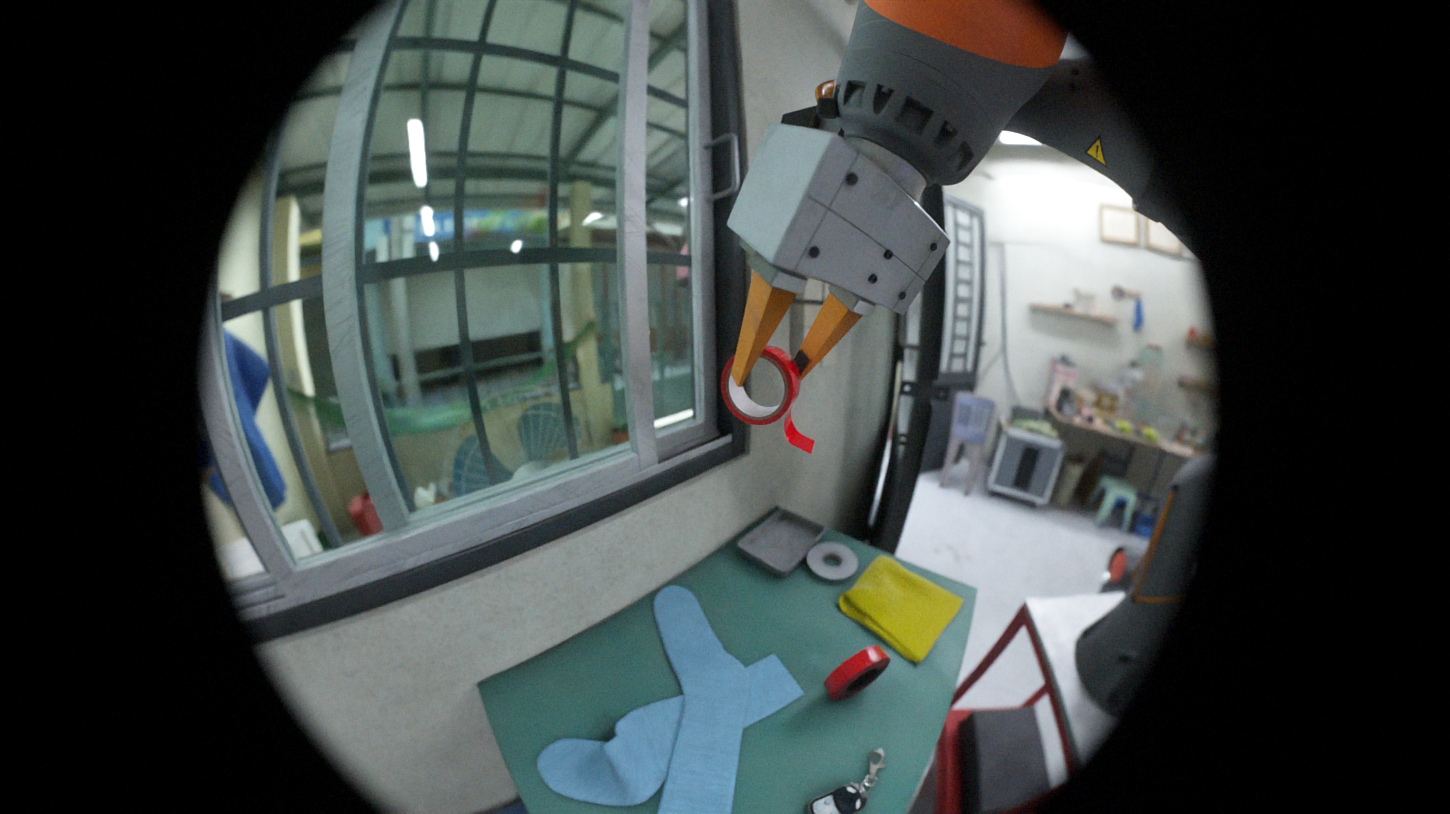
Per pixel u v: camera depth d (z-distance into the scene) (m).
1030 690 0.562
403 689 0.175
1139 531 0.884
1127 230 0.888
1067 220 1.315
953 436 2.023
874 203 0.132
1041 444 1.493
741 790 0.168
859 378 0.877
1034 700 0.403
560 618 0.329
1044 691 0.385
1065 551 1.135
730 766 0.191
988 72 0.062
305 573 0.123
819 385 0.683
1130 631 0.146
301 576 0.119
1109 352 1.296
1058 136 0.089
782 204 0.134
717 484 0.494
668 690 0.280
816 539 0.503
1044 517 1.488
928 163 0.117
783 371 0.234
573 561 0.333
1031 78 0.056
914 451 0.651
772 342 0.523
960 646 0.270
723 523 0.528
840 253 0.151
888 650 0.298
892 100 0.095
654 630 0.363
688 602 0.408
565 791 0.150
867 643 0.316
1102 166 0.070
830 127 0.161
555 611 0.322
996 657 0.445
